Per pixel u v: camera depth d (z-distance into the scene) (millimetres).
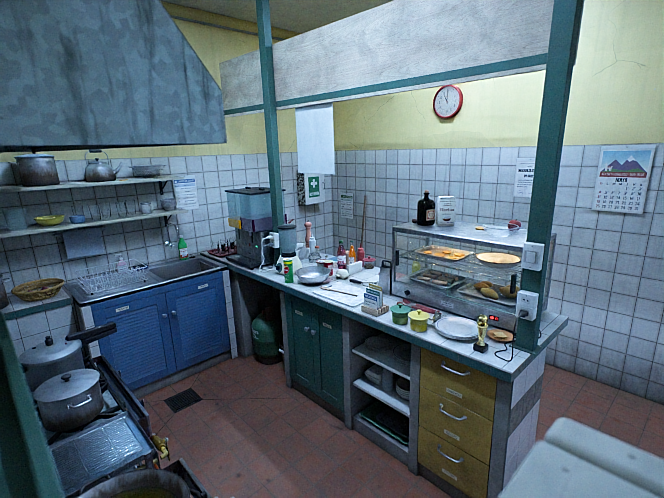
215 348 3353
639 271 2692
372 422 2467
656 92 2446
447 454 2011
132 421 1582
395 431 2375
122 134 653
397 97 3802
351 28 2215
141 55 653
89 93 612
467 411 1863
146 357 2955
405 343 2394
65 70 587
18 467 306
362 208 4443
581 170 2813
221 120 769
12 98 552
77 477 1323
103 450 1403
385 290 2507
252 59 2946
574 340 3086
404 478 2201
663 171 2496
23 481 293
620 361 2888
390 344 2407
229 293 3352
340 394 2577
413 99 3679
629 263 2723
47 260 2866
